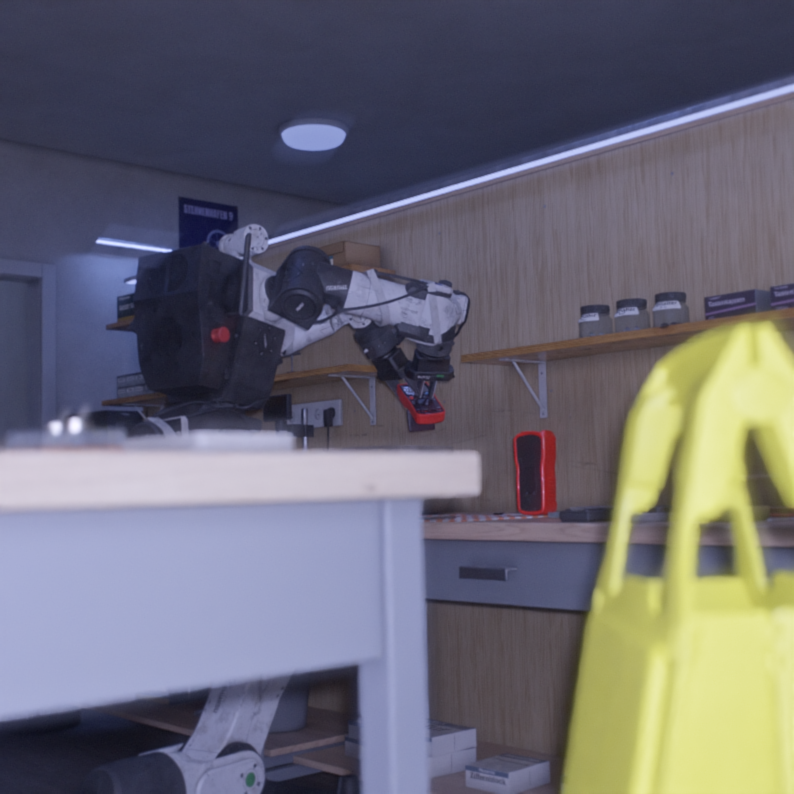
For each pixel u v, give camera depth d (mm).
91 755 3884
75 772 3651
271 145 6283
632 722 631
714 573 1931
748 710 605
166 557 806
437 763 2775
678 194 2798
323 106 5666
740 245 2667
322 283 2398
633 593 712
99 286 6387
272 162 6609
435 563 2425
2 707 719
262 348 2467
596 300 2971
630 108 5812
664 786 578
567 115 5898
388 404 3551
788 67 5288
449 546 2396
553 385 3067
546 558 2202
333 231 3783
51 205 6231
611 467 2916
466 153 6526
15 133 5966
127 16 4542
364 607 923
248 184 7069
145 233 6609
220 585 834
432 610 3375
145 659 789
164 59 5001
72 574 758
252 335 2439
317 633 889
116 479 742
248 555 852
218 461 796
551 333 3079
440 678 3341
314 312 2380
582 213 3015
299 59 5040
